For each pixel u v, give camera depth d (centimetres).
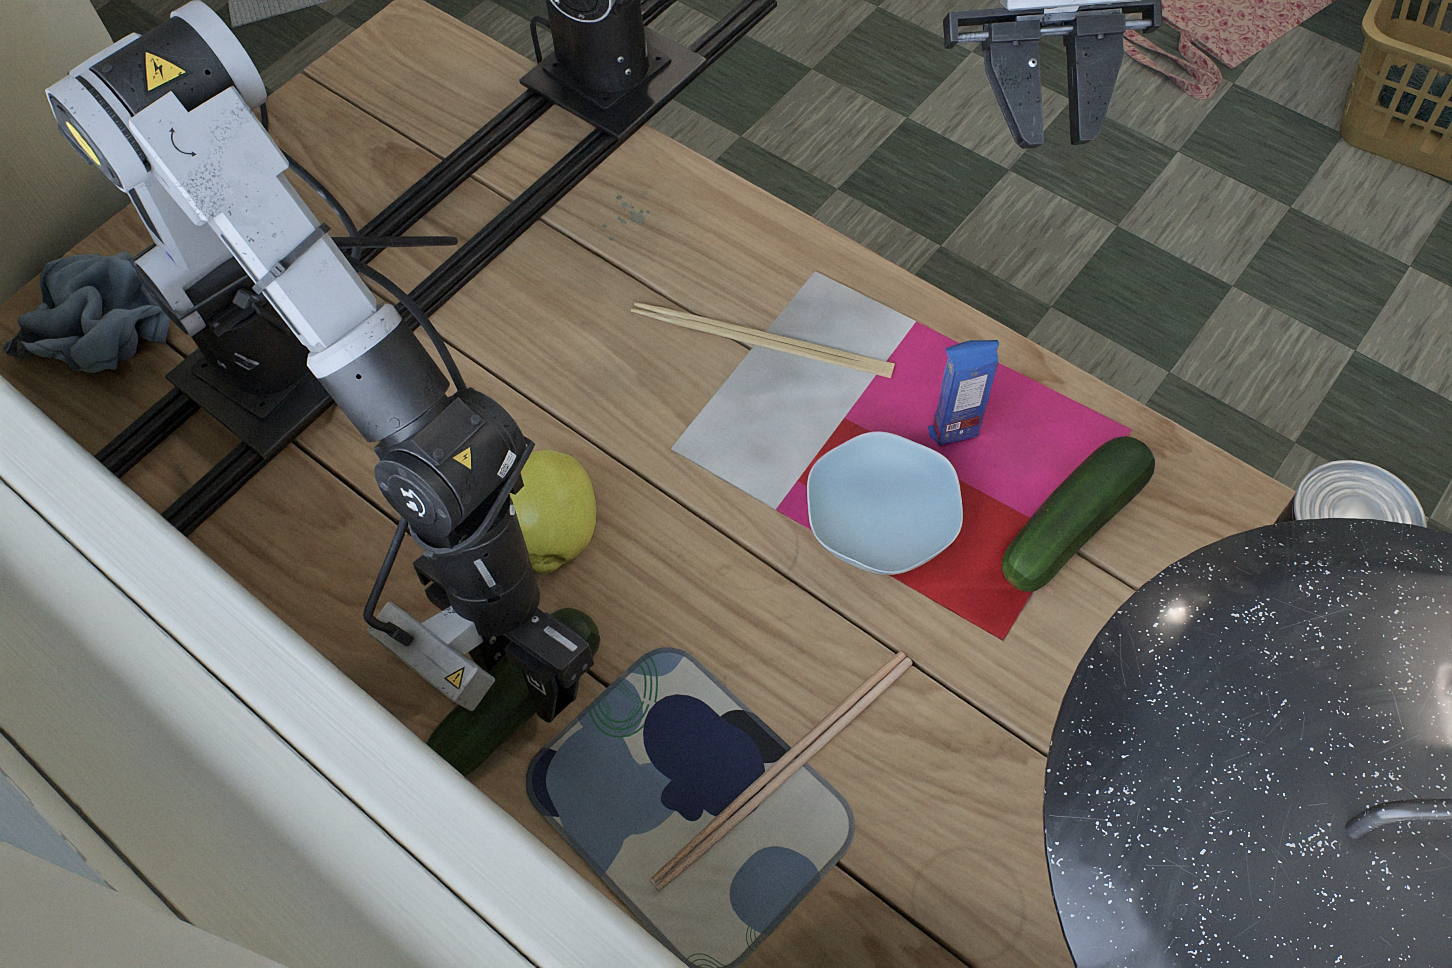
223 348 95.3
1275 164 228.7
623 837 84.6
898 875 82.7
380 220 111.0
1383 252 217.5
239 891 59.3
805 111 240.2
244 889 59.4
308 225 66.1
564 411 102.3
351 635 93.1
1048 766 61.9
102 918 16.6
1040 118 87.1
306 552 96.7
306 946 57.9
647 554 95.4
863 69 245.3
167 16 262.6
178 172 62.6
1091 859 58.7
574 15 108.0
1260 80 239.7
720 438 100.0
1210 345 209.1
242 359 96.4
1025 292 216.2
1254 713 60.1
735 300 107.3
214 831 60.8
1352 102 223.3
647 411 102.0
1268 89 238.4
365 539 97.1
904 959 80.0
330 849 60.2
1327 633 62.2
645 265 109.6
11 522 70.1
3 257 115.2
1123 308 213.6
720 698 89.3
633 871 83.4
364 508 98.5
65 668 65.5
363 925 58.3
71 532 69.8
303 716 63.6
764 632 91.8
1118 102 238.1
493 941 57.7
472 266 108.6
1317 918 55.0
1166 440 98.6
